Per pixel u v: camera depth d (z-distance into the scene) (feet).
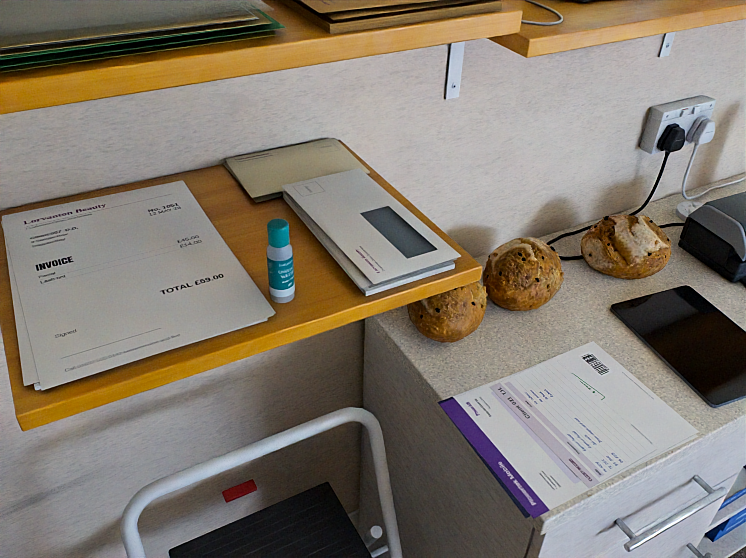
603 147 4.208
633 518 3.248
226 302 2.190
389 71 3.149
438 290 2.376
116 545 4.026
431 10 1.774
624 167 4.424
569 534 2.942
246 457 3.149
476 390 3.277
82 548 3.898
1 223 2.527
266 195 2.751
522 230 4.267
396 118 3.316
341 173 2.803
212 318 2.125
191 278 2.286
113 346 2.011
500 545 3.177
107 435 3.524
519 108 3.680
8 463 3.313
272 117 2.985
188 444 3.855
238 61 1.572
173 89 2.704
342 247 2.374
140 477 3.812
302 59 1.647
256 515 3.809
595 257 3.978
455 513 3.527
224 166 2.962
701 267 4.161
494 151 3.766
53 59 1.423
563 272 3.736
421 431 3.628
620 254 3.918
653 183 4.684
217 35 1.578
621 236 3.898
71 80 1.419
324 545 3.673
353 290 2.287
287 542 3.680
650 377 3.386
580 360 3.465
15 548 3.644
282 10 1.817
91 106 2.586
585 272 4.084
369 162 3.383
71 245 2.420
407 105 3.305
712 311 3.772
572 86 3.785
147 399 3.523
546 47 2.574
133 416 3.540
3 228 2.497
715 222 4.019
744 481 4.599
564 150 4.046
